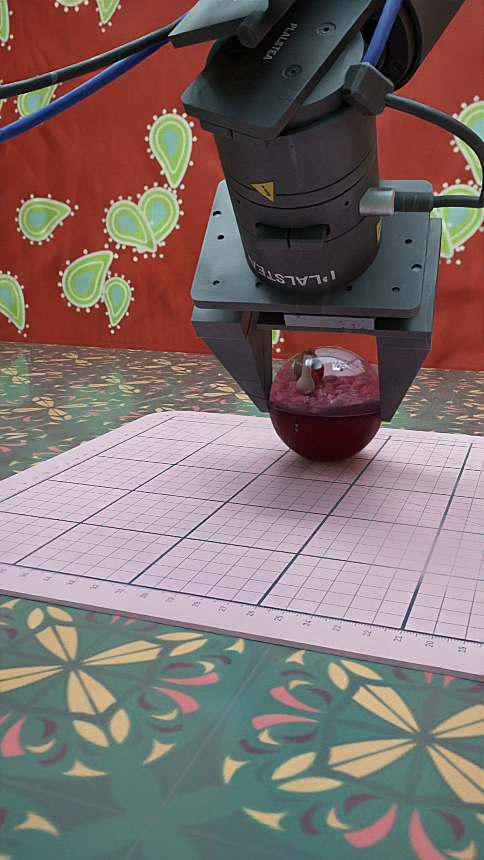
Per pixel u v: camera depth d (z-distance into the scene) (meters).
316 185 0.303
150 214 0.861
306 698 0.233
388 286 0.354
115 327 0.904
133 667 0.249
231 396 0.654
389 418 0.443
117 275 0.889
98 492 0.406
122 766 0.203
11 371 0.758
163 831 0.181
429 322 0.361
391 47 0.312
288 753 0.209
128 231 0.874
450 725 0.221
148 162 0.849
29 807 0.188
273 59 0.282
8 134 0.313
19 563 0.320
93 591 0.296
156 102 0.832
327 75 0.281
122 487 0.414
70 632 0.270
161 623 0.277
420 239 0.363
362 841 0.179
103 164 0.866
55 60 0.858
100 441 0.503
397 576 0.311
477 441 0.511
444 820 0.185
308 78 0.274
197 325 0.393
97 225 0.884
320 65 0.276
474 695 0.235
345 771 0.202
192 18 0.291
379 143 0.767
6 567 0.316
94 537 0.347
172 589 0.298
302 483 0.424
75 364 0.800
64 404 0.619
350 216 0.325
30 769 0.202
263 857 0.174
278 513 0.378
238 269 0.373
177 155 0.837
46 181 0.893
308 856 0.174
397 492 0.410
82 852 0.175
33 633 0.269
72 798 0.192
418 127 0.753
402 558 0.328
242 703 0.231
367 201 0.322
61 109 0.317
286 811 0.188
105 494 0.403
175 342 0.884
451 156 0.749
